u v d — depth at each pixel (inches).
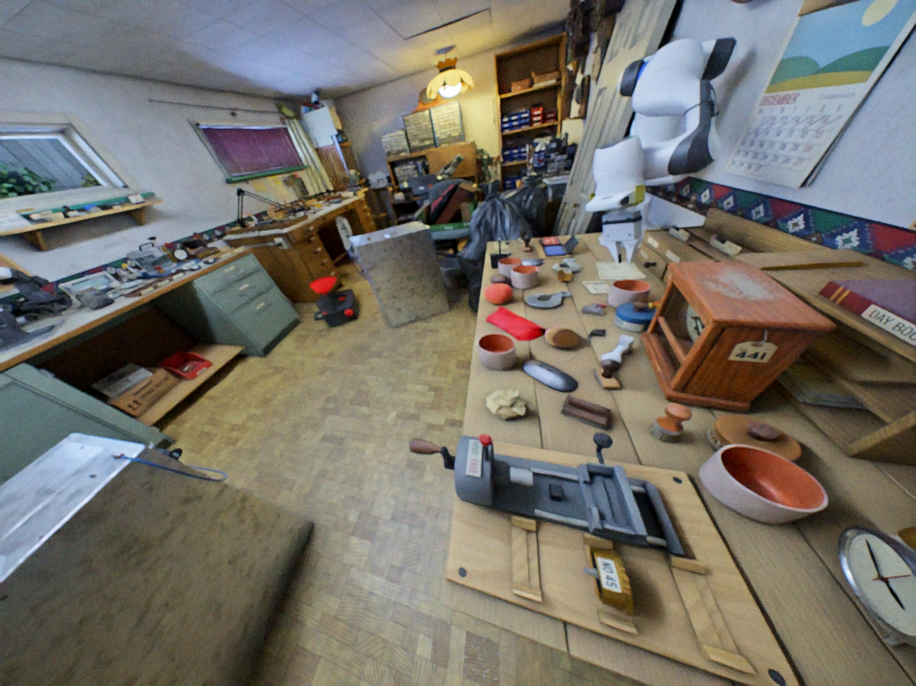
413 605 29.75
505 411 19.99
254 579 29.04
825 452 15.21
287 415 56.83
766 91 25.27
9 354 38.85
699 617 10.79
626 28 47.17
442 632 27.73
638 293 27.13
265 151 107.14
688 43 24.01
